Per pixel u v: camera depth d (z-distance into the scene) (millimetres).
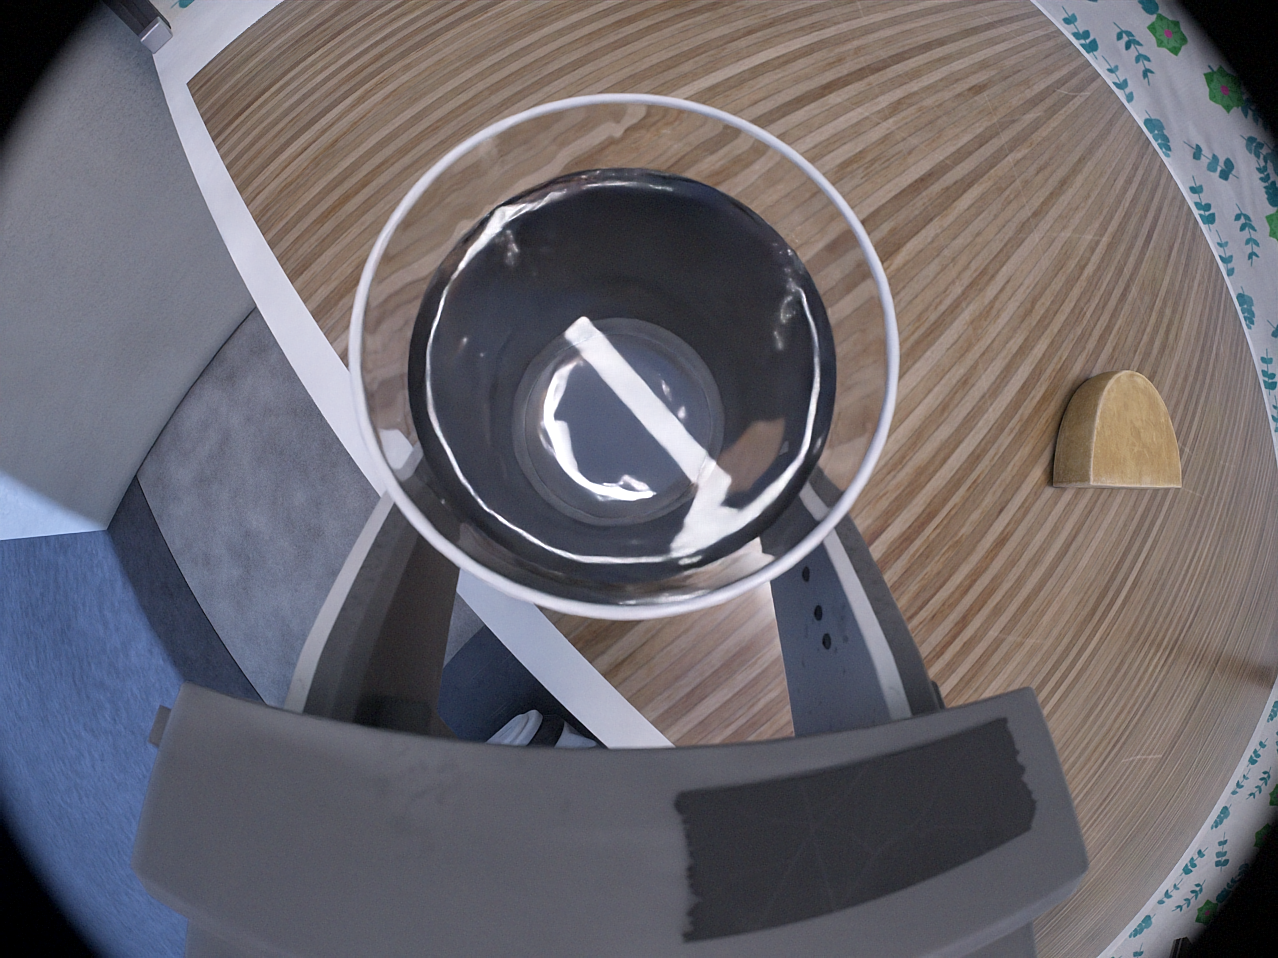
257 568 858
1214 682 218
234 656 852
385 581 60
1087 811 205
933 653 193
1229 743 229
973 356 195
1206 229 221
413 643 66
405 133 180
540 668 185
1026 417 197
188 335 730
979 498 195
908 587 192
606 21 185
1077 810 204
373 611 56
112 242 407
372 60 178
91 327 469
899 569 192
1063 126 204
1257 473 223
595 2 185
